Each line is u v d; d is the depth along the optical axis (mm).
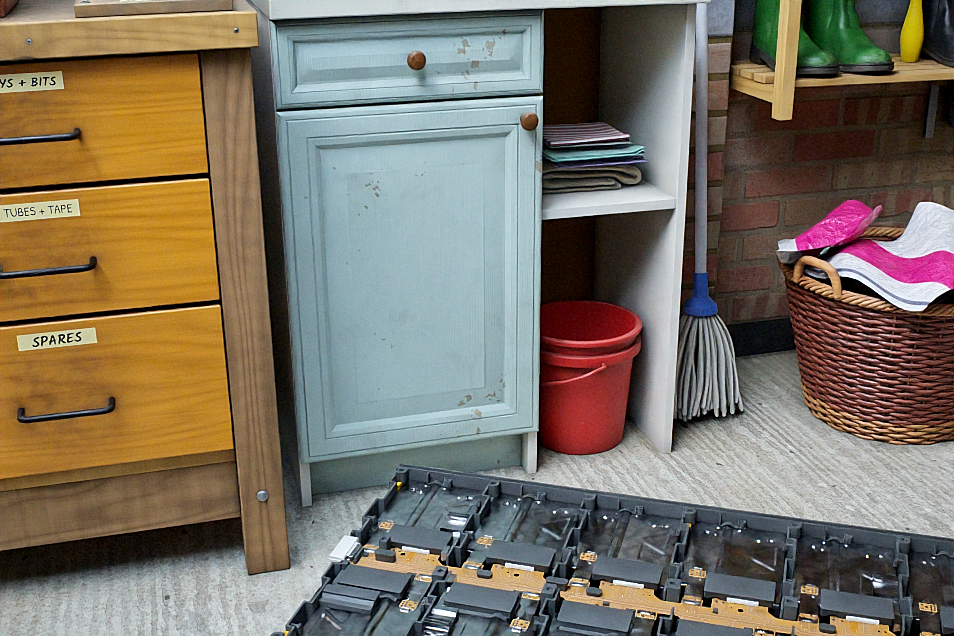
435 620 1507
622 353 2176
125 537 1987
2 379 1650
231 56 1585
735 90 2473
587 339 2375
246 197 1659
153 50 1530
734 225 2588
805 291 2260
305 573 1881
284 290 1969
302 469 2055
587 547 1696
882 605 1530
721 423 2384
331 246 1913
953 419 2264
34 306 1627
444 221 1946
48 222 1592
